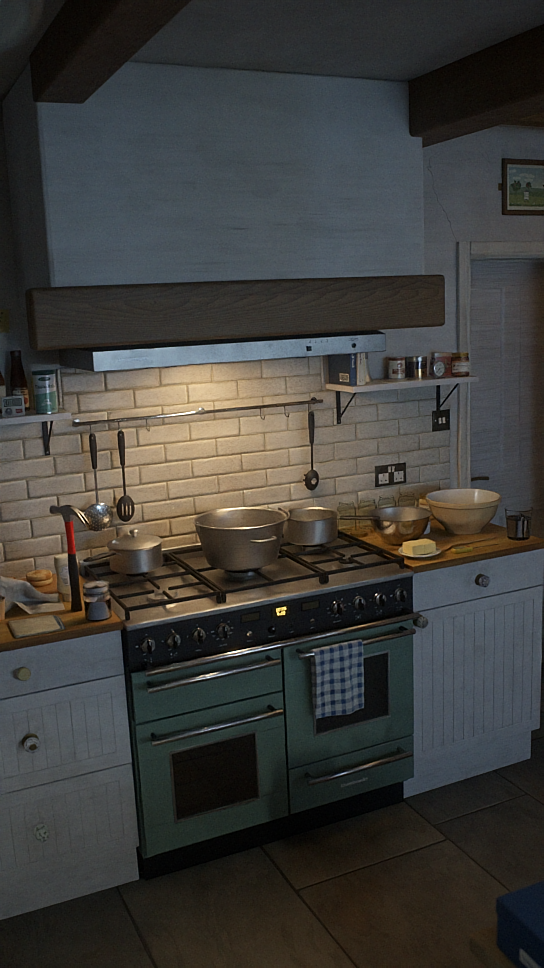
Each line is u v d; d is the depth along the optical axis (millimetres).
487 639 3253
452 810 3186
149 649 2626
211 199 2594
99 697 2656
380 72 2681
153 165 2507
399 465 3654
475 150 3584
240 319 2669
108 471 3155
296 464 3467
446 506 3339
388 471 3634
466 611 3189
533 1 2066
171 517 3285
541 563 3302
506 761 3464
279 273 2722
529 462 4181
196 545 3289
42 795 2630
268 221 2679
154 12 1682
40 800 2630
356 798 3158
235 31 2216
